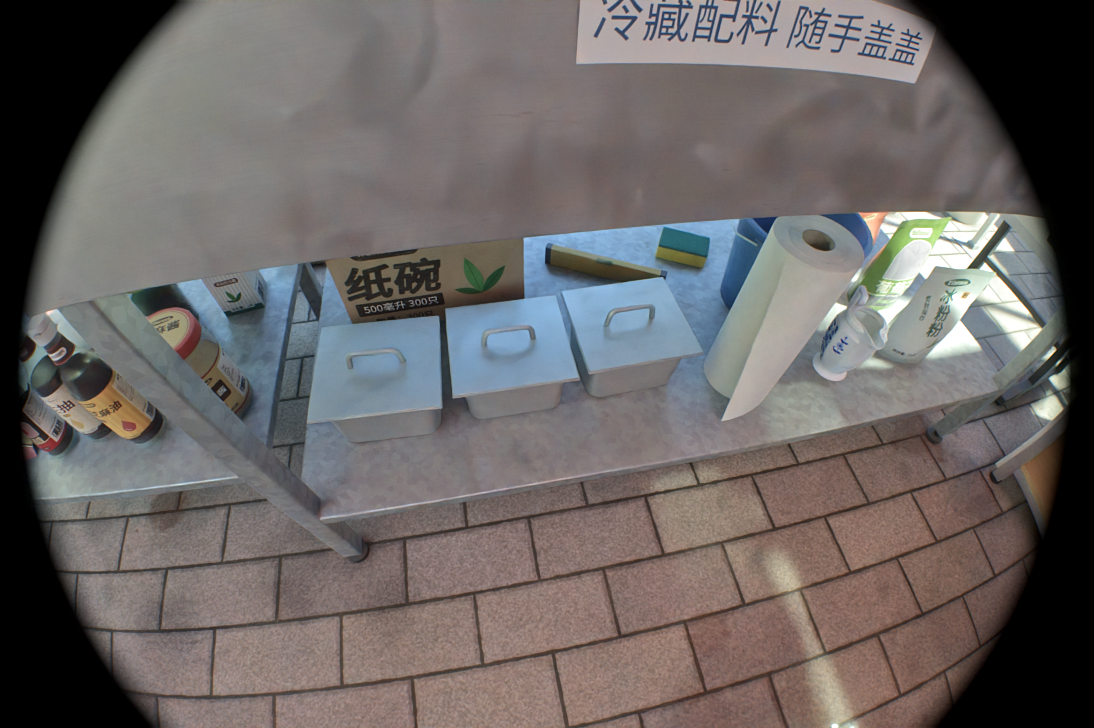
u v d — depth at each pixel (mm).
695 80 206
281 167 202
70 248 201
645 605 746
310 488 620
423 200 233
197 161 189
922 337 728
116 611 683
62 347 461
